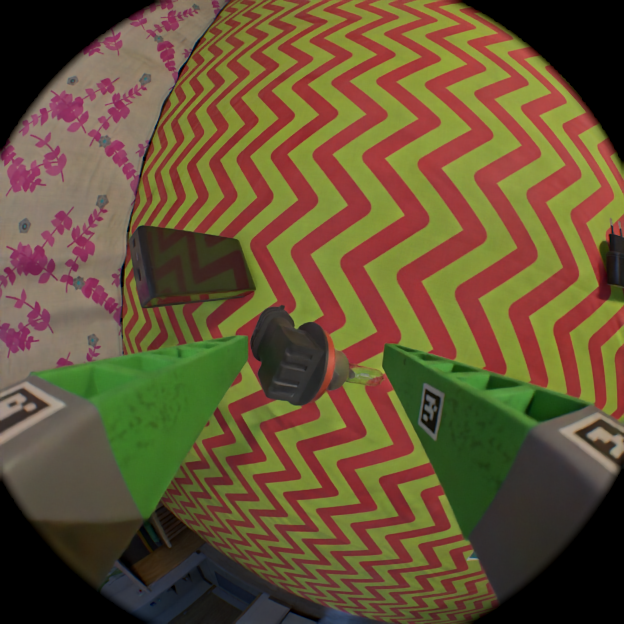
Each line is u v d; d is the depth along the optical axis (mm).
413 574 257
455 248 212
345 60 217
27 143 152
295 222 281
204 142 333
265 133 283
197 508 499
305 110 255
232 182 314
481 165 184
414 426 65
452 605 214
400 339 246
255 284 314
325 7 199
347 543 307
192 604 2054
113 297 473
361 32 194
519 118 145
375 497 277
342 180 251
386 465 266
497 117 159
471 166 189
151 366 56
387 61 196
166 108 383
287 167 276
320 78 238
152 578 672
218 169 323
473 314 211
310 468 314
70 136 237
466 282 211
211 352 69
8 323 226
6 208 168
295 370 82
